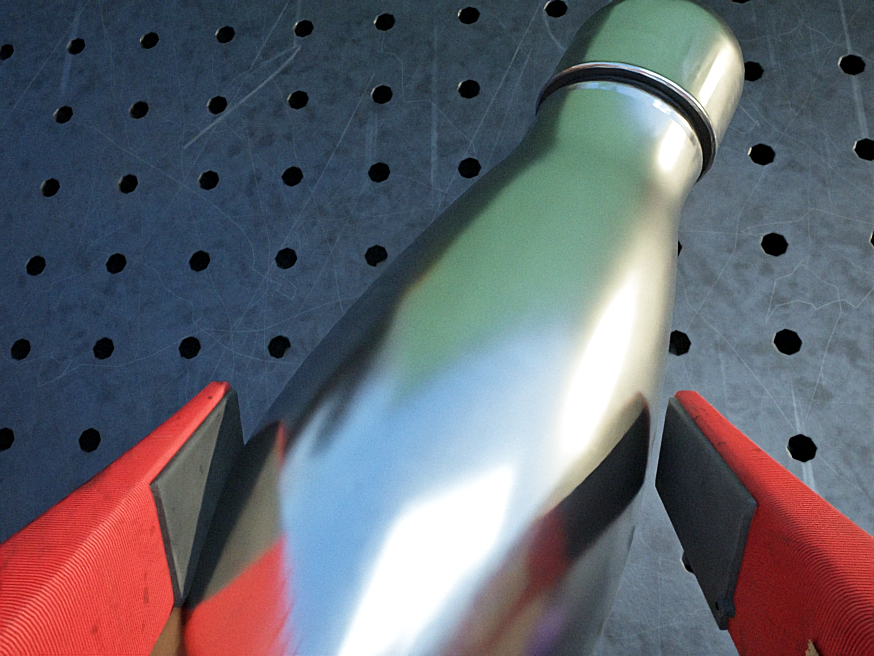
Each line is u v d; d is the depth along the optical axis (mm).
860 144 159
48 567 61
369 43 182
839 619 57
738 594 76
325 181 173
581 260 99
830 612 58
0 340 173
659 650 133
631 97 118
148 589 76
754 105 162
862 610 55
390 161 172
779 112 161
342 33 185
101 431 163
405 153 172
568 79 129
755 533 72
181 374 164
